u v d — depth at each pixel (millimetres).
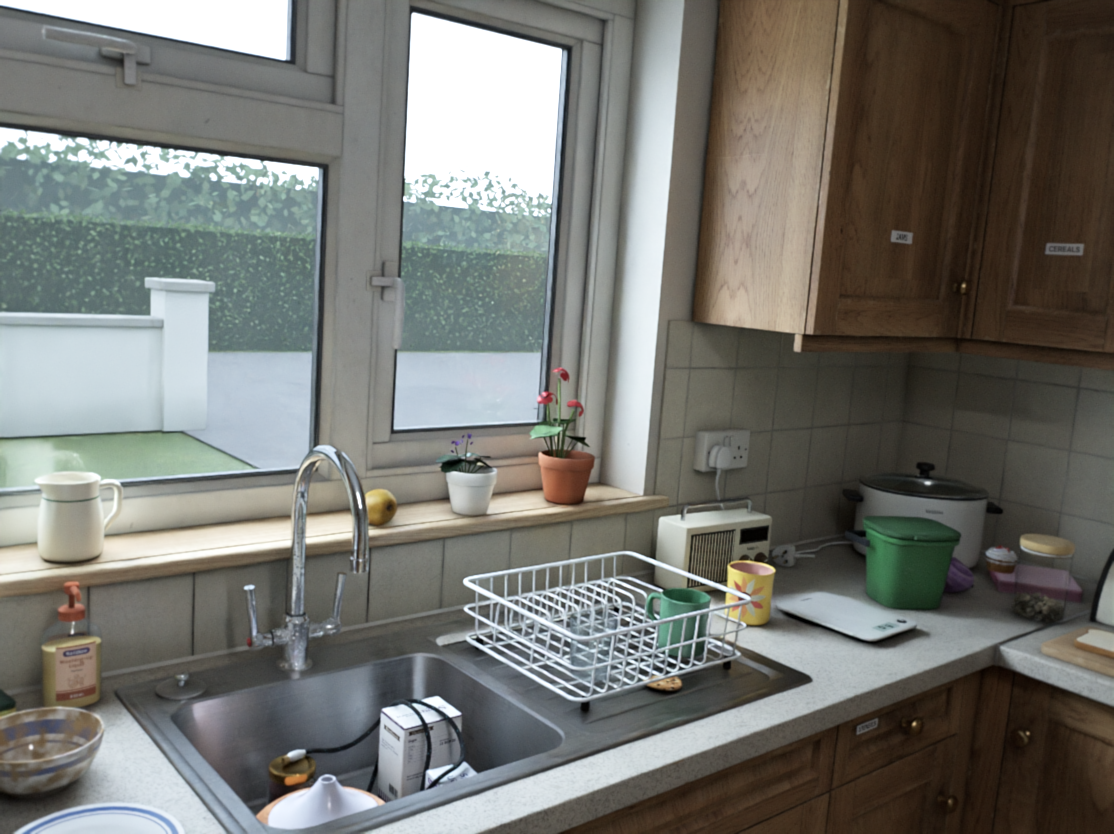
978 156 2159
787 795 1581
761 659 1705
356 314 1794
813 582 2178
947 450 2606
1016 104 2119
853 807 1713
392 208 1830
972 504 2293
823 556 2393
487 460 2035
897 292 2060
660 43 2041
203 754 1419
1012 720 1890
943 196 2100
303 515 1507
